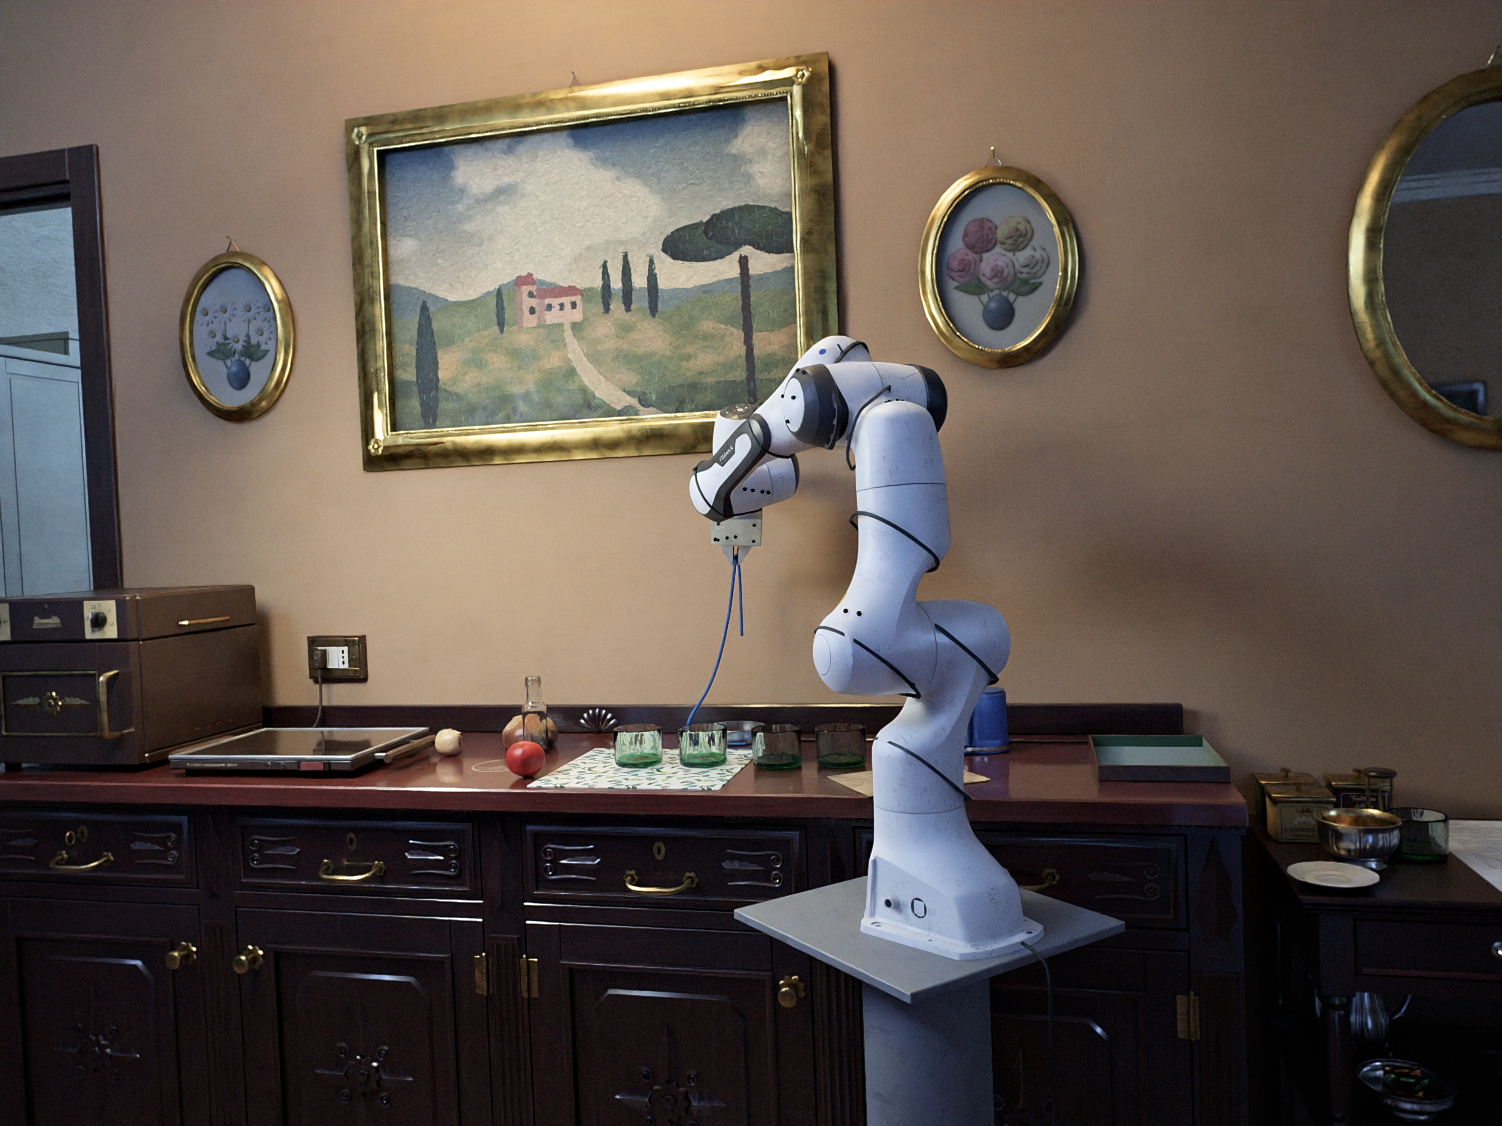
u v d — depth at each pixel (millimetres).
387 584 2392
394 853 1870
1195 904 1578
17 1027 2061
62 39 2529
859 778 1757
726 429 1866
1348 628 1959
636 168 2220
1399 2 1903
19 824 2048
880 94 2111
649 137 2211
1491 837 1799
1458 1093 1697
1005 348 2055
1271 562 1984
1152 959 1594
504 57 2283
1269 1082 1970
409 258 2343
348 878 1847
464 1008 1851
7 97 2570
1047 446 2065
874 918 1387
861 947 1322
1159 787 1630
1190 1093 1589
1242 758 2007
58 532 4328
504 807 1787
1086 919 1383
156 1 2469
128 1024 2011
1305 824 1807
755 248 2171
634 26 2217
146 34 2478
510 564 2324
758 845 1723
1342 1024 1580
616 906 1786
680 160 2199
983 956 1274
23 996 2070
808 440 1461
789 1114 1728
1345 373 1944
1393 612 1941
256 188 2428
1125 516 2038
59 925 2035
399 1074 1884
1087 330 2041
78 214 2521
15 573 4137
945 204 2067
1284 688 1987
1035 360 2064
